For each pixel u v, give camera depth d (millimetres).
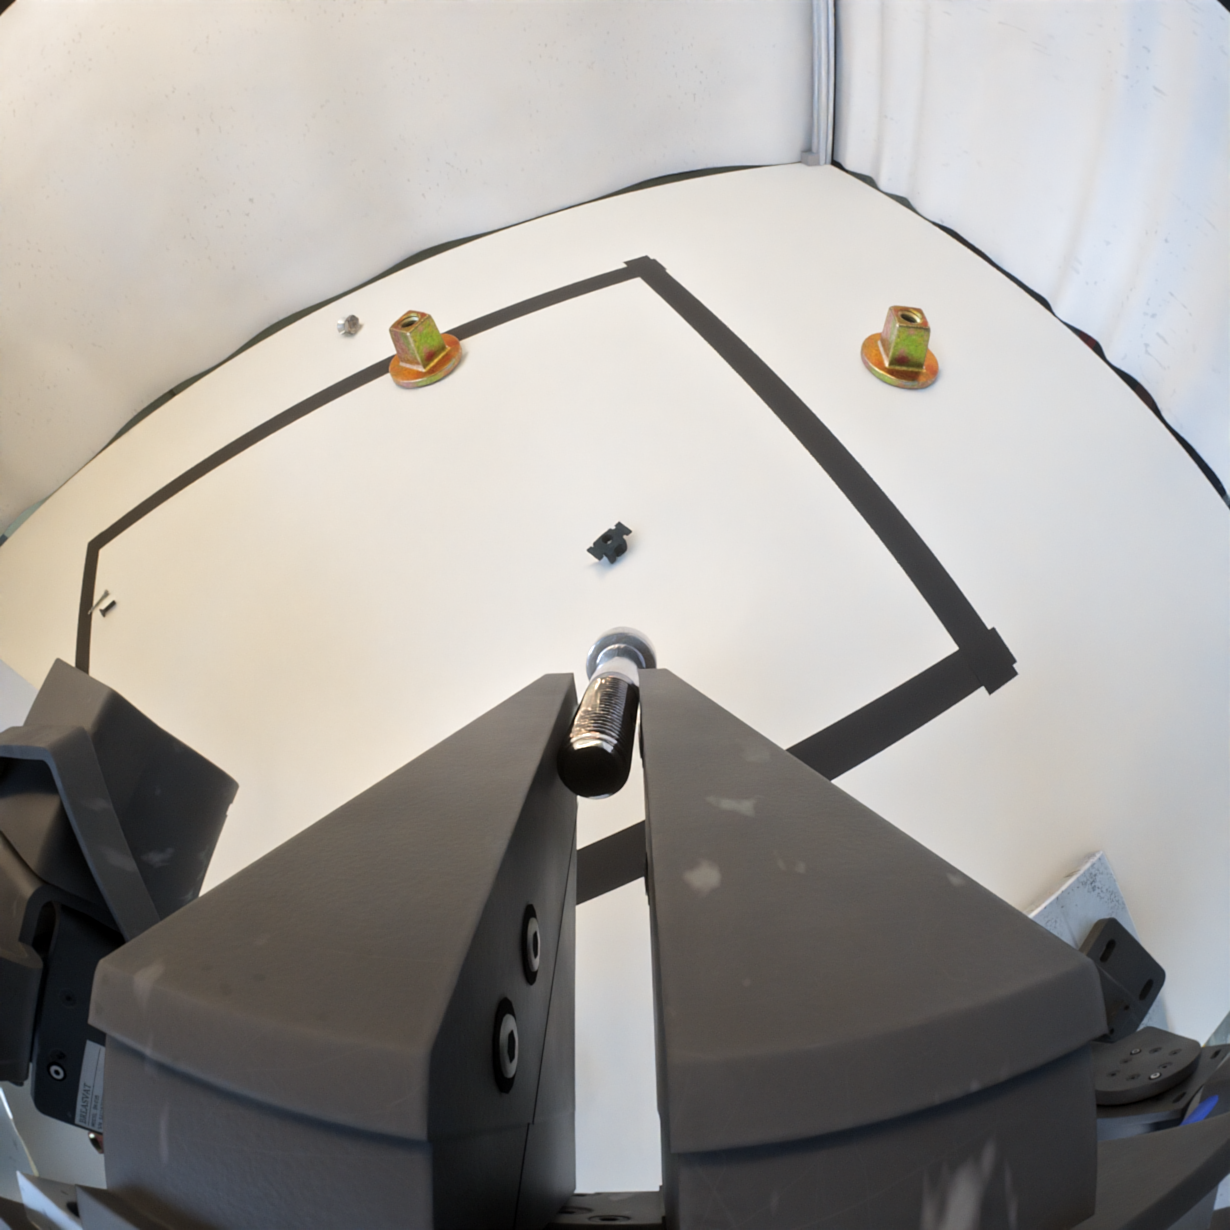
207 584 417
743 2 419
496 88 451
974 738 301
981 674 316
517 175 554
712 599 359
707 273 513
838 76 519
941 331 452
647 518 390
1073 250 392
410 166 509
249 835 322
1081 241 373
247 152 397
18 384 405
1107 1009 192
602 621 361
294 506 438
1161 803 258
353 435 465
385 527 414
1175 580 321
